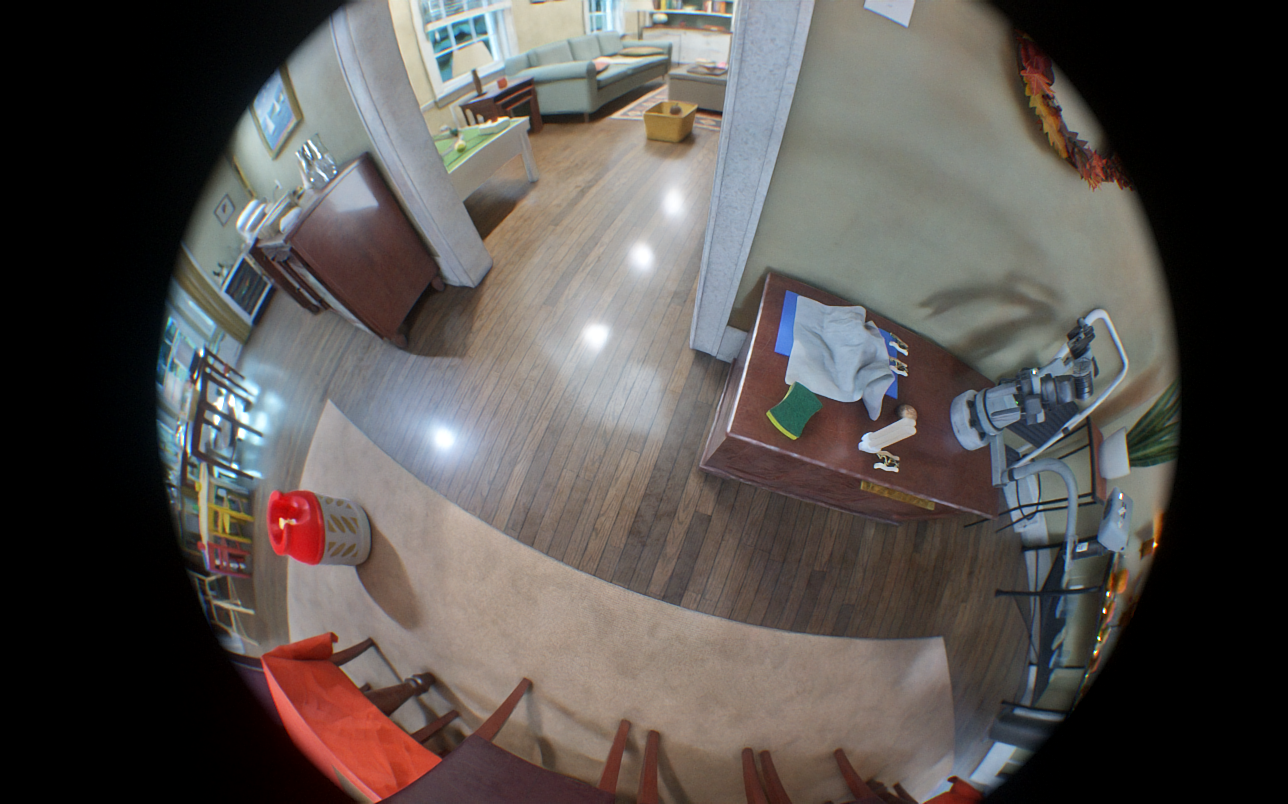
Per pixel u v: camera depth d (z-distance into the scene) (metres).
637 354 1.177
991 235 0.343
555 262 1.350
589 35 1.715
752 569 0.909
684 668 0.773
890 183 0.397
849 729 0.611
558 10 1.340
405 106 0.456
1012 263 0.351
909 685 0.661
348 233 0.636
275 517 0.438
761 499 0.994
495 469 1.003
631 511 0.973
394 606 0.753
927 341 0.635
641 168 1.681
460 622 0.778
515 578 0.865
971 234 0.375
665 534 0.949
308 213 0.411
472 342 1.188
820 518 0.969
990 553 0.859
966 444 0.518
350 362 1.148
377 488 0.929
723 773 0.564
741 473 0.898
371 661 0.604
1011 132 0.142
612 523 0.957
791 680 0.741
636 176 1.640
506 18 1.014
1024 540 0.839
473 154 1.065
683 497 0.994
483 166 1.203
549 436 1.054
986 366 0.630
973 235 0.373
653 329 1.218
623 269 1.333
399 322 1.076
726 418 0.750
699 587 0.887
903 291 0.601
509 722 0.626
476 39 1.042
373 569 0.796
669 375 1.148
